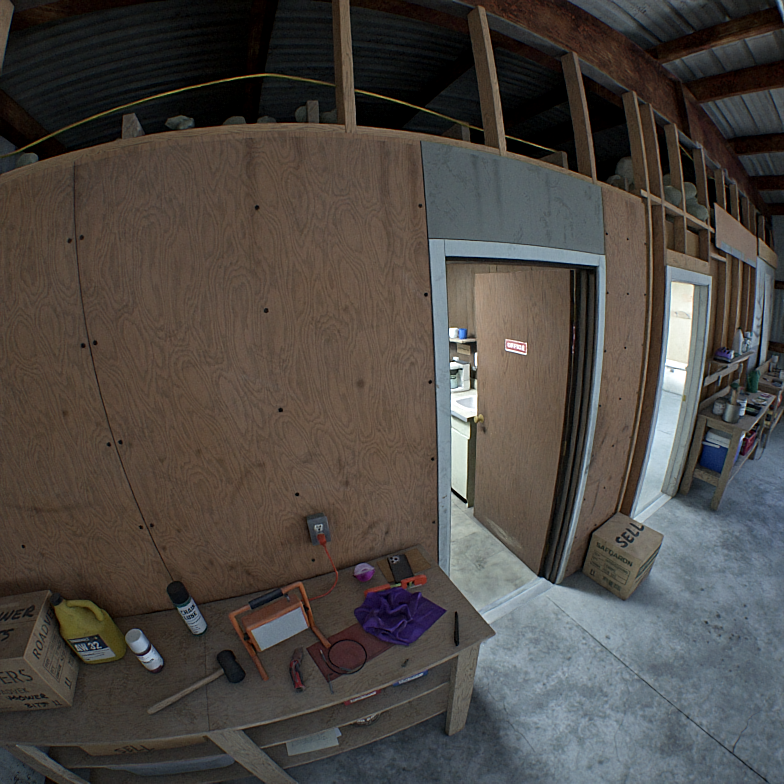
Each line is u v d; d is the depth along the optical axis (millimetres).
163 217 745
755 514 2138
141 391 842
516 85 2473
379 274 1043
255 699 727
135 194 691
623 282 1549
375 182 953
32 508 741
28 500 731
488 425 2515
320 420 1092
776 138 1769
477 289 2324
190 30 1174
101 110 1545
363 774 1034
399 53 1932
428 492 1347
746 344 2576
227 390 949
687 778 660
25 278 606
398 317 1106
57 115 1319
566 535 1946
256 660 843
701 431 2484
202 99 1991
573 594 1957
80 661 706
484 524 2778
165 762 657
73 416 763
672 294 5509
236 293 890
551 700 1293
